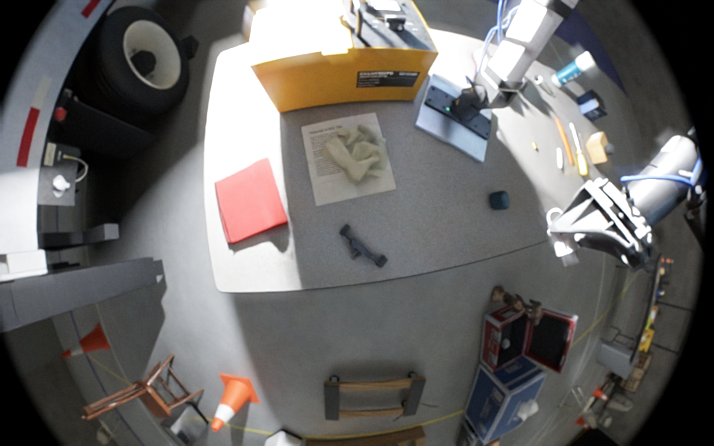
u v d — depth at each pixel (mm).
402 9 221
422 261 384
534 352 849
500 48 170
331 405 984
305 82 291
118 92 517
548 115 384
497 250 384
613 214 74
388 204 384
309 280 384
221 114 384
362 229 384
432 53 225
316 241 384
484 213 384
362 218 384
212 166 384
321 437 1123
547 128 384
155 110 861
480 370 1073
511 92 220
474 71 380
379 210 384
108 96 493
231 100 384
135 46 549
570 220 136
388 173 384
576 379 1123
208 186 384
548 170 384
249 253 384
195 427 936
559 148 384
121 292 549
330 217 384
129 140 744
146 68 682
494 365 926
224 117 384
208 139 384
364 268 384
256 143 384
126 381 1123
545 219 384
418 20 221
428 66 259
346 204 384
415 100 384
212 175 384
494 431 692
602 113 304
